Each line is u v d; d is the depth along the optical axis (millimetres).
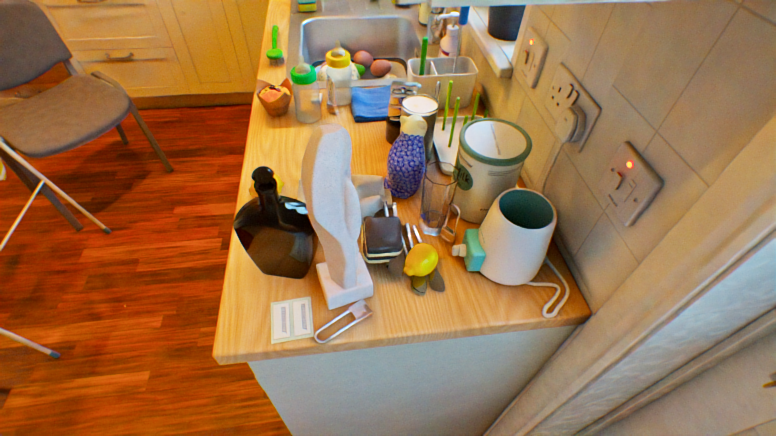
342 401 861
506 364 814
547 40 730
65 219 1932
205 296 1671
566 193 708
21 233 1869
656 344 562
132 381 1437
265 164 889
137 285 1698
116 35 2154
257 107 1034
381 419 1010
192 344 1532
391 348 678
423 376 805
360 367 726
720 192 404
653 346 567
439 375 813
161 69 2323
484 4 245
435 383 848
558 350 787
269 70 1160
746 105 386
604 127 594
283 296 670
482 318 651
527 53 781
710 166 429
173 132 2400
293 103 1050
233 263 712
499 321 648
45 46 1816
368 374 758
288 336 621
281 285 684
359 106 1019
